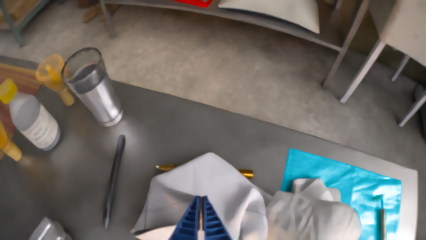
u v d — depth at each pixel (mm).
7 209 289
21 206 297
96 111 335
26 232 276
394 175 337
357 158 355
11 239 264
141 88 415
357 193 324
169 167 334
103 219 296
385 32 818
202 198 222
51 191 316
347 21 1393
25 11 1549
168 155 355
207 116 388
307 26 1125
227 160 353
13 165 331
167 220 256
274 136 373
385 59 1484
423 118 1238
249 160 353
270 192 330
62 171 334
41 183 321
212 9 1201
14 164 332
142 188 329
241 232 275
